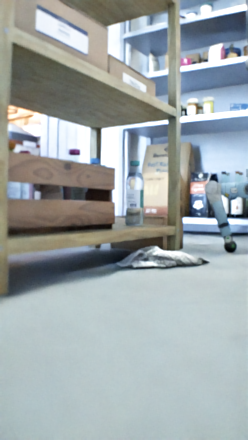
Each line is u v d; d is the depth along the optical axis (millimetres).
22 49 725
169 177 1320
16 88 978
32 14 775
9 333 471
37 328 496
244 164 2553
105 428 263
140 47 2717
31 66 820
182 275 915
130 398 310
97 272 949
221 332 486
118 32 2896
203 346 435
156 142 2912
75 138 3154
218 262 1138
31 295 685
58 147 3256
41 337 461
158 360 395
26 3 759
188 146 2633
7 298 656
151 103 1150
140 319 547
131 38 2564
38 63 803
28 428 259
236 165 2583
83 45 922
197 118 2285
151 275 914
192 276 901
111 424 269
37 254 1290
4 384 328
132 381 344
